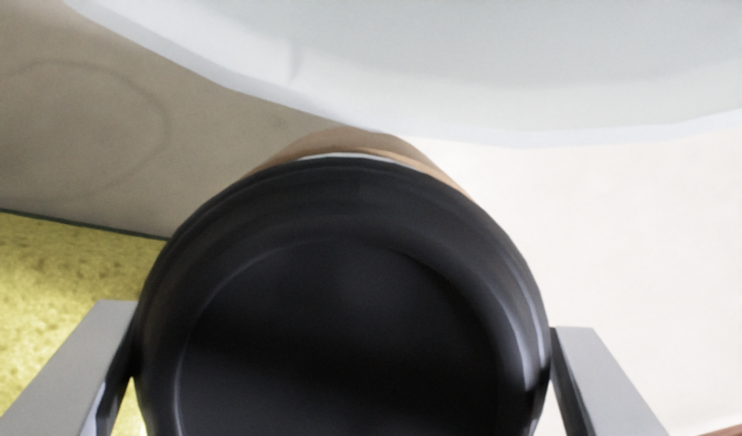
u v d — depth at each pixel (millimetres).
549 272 268
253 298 159
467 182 262
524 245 266
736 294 270
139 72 255
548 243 266
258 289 159
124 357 170
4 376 241
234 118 258
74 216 264
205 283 156
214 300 159
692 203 264
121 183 262
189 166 261
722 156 261
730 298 270
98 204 263
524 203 264
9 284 236
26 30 253
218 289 157
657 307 271
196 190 263
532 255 267
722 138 260
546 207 264
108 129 259
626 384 170
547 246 266
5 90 256
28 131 259
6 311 237
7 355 239
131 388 243
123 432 245
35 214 261
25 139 259
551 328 187
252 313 159
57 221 259
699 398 277
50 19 252
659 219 265
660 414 278
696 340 273
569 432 164
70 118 258
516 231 265
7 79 256
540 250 267
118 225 265
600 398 166
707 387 276
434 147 260
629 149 260
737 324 272
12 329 238
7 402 243
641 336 272
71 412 152
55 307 238
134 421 245
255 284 159
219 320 160
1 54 254
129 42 254
